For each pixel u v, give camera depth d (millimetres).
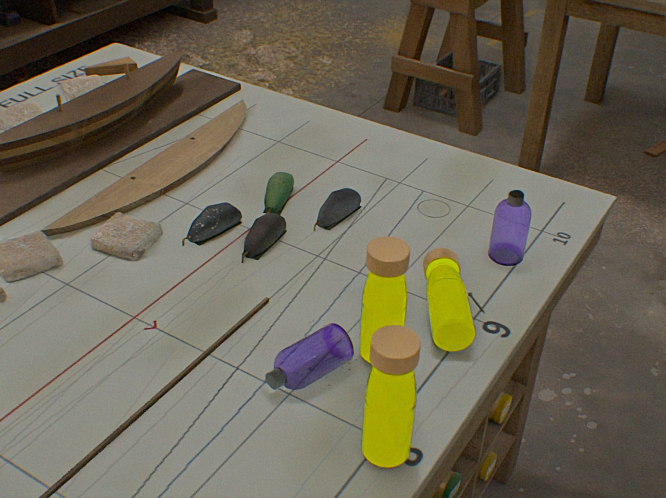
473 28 3332
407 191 1625
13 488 1030
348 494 1035
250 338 1266
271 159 1714
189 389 1175
